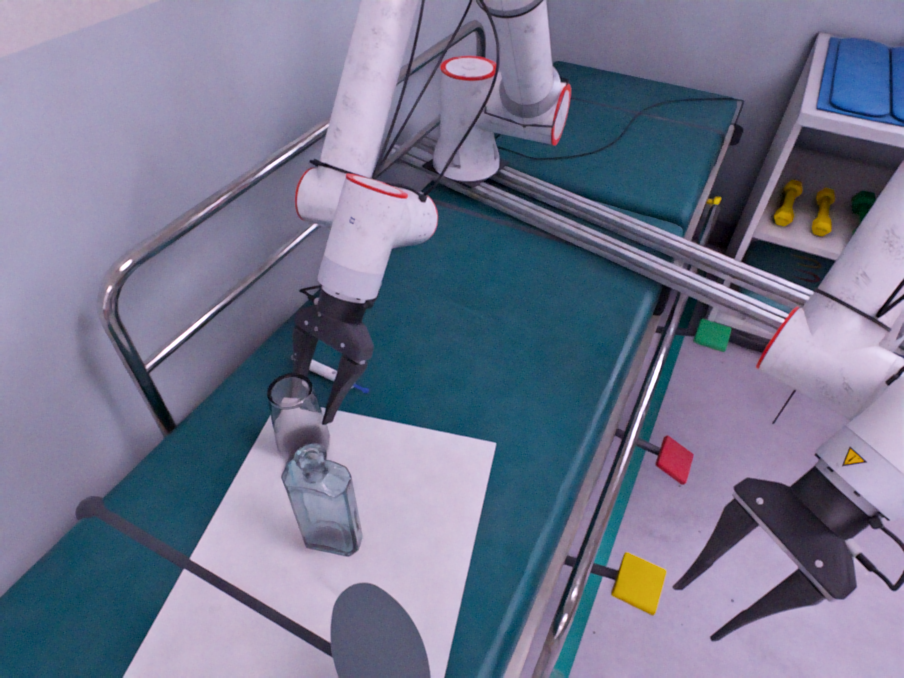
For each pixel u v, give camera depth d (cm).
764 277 110.8
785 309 174.7
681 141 152.6
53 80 70.4
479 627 69.2
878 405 51.4
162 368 101.9
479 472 83.6
